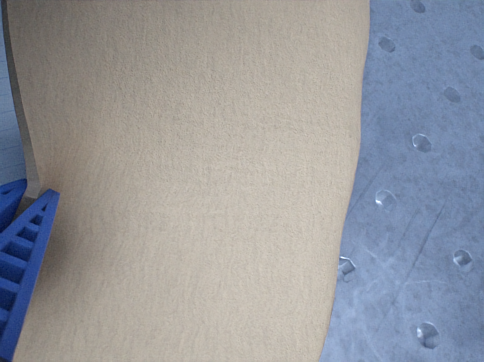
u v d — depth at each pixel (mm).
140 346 217
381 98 338
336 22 277
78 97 195
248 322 224
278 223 234
